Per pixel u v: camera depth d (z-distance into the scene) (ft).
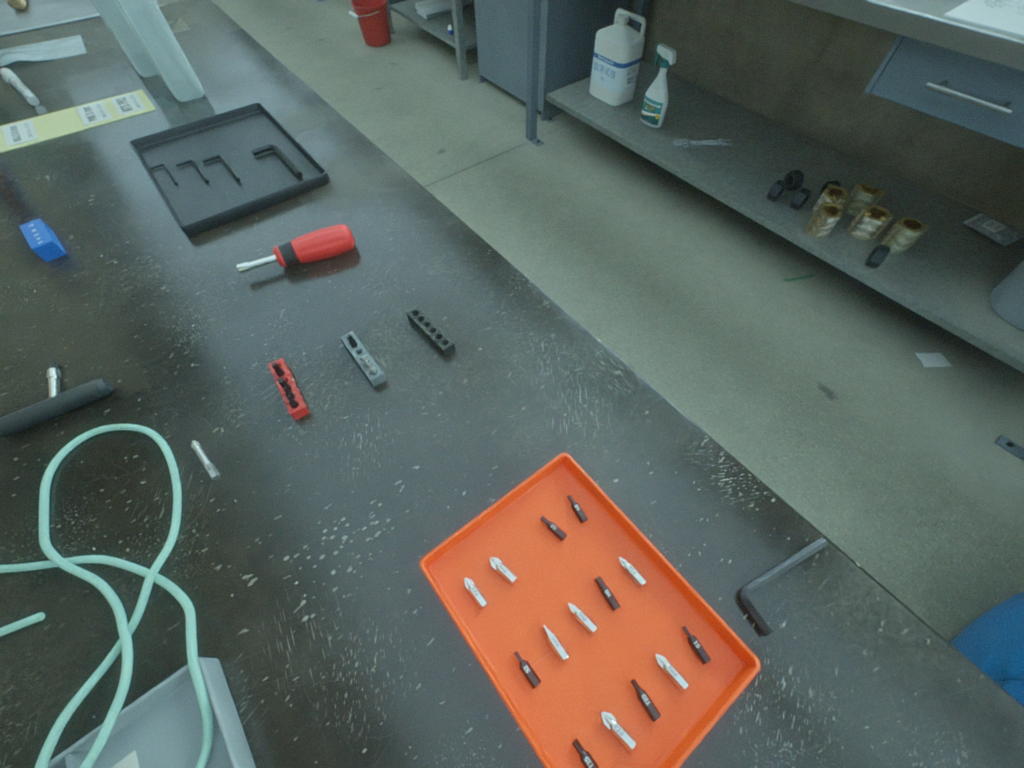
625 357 4.815
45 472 1.297
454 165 6.863
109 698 1.016
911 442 4.238
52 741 0.915
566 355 1.536
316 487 1.282
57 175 2.146
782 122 6.368
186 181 2.100
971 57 3.160
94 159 2.221
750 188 5.448
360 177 2.130
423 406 1.428
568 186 6.541
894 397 4.511
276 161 2.190
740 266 5.579
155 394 1.462
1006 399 4.489
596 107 6.576
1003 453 4.171
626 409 1.416
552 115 7.613
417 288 1.720
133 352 1.558
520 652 1.046
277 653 1.059
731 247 5.775
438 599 1.118
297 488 1.281
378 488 1.279
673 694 1.001
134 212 1.989
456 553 1.169
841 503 3.920
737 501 1.250
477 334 1.591
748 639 1.067
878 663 1.040
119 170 2.168
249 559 1.176
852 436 4.276
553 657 1.040
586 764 0.918
